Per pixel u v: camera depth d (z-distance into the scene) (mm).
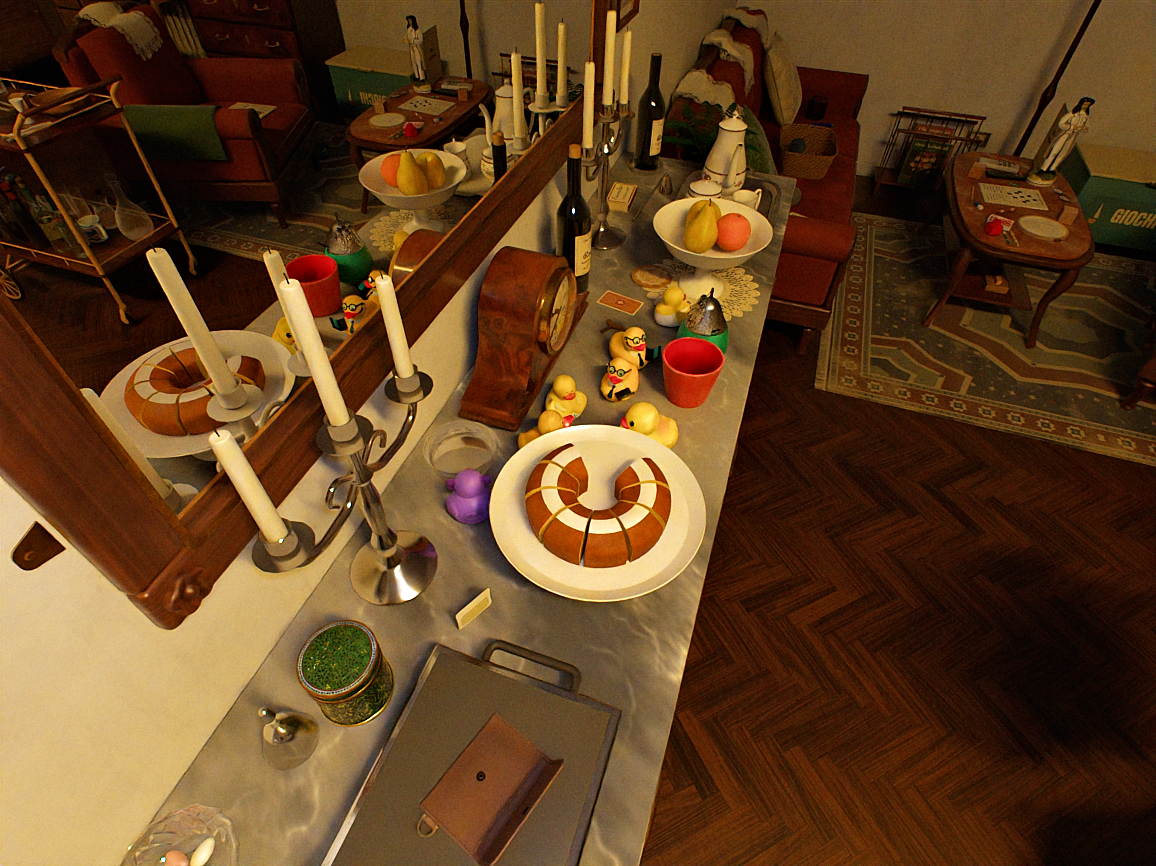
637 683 809
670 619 870
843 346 2734
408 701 747
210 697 747
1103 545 2055
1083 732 1653
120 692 618
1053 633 1842
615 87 1694
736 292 1413
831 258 2301
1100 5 3035
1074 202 2721
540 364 1143
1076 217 2630
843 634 1830
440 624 860
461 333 1158
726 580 1946
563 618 869
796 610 1880
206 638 715
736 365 1242
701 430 1119
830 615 1871
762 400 2501
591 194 1733
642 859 1446
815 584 1941
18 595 497
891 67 3481
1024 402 2508
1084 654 1800
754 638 1818
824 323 2510
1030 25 3169
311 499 841
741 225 1278
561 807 671
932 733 1645
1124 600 1919
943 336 2793
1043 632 1844
